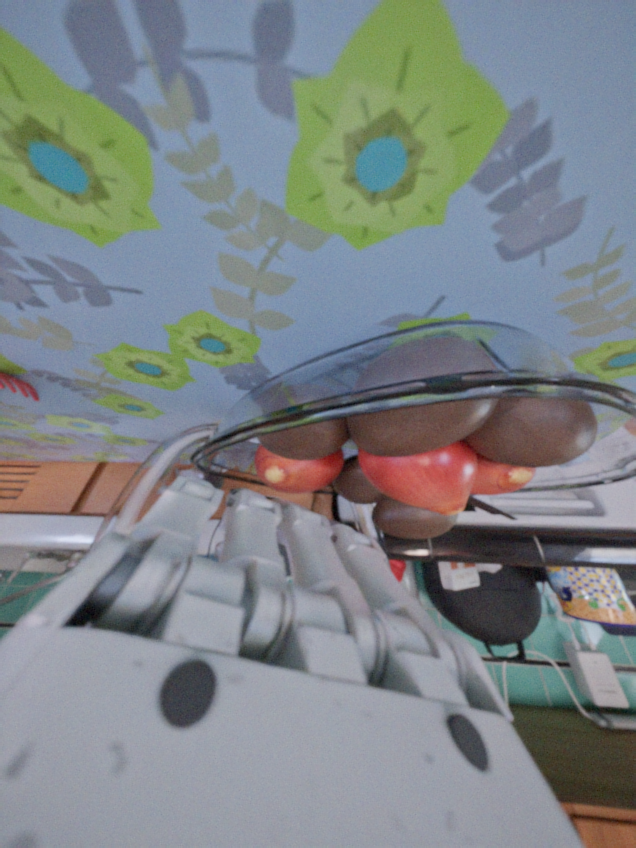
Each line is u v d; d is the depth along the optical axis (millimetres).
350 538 94
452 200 81
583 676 659
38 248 100
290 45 56
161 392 205
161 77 61
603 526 385
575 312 120
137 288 115
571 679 684
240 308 124
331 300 118
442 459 147
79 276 111
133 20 54
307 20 53
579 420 120
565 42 55
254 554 59
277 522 84
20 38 56
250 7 52
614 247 93
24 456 427
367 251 97
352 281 109
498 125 66
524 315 123
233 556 58
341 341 143
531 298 114
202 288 114
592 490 415
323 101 63
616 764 499
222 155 73
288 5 52
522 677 692
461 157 72
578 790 445
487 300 115
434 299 116
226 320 132
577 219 85
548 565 395
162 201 84
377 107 64
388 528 238
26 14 54
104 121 68
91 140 71
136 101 64
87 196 83
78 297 121
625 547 397
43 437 326
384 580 75
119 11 53
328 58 58
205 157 74
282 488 196
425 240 93
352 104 64
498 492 190
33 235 95
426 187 78
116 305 125
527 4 51
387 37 55
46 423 279
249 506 82
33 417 264
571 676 687
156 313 129
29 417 264
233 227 91
